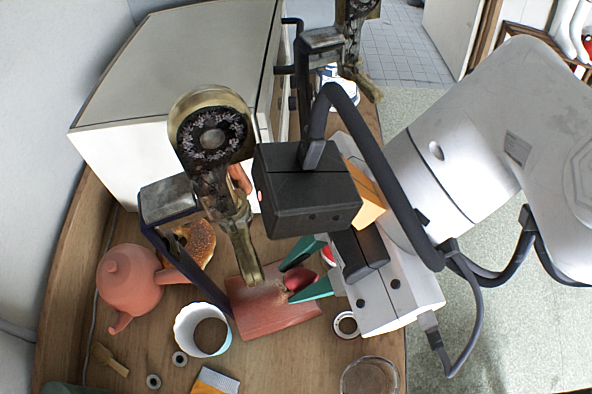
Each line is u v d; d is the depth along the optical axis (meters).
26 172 0.349
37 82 0.352
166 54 0.414
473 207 0.160
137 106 0.353
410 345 1.126
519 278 1.214
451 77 1.987
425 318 0.173
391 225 0.182
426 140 0.166
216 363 0.384
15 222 0.324
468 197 0.157
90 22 0.456
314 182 0.148
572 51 1.130
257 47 0.398
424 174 0.164
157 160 0.389
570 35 1.184
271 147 0.155
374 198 0.175
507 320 1.120
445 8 1.869
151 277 0.397
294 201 0.139
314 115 0.129
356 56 0.316
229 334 0.377
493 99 0.139
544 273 1.205
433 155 0.161
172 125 0.153
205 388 0.361
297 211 0.137
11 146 0.314
